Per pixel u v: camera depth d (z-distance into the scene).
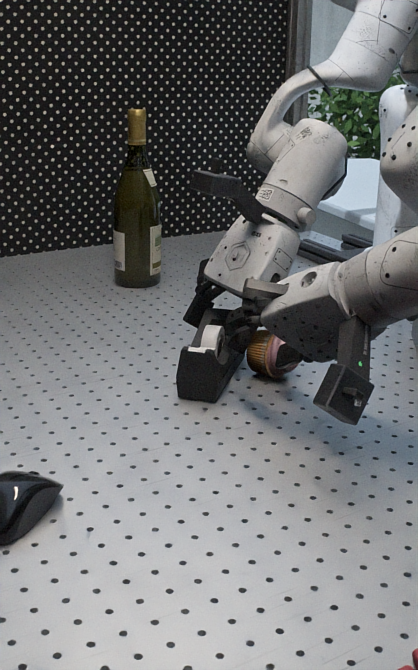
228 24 1.490
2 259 1.402
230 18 1.487
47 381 0.886
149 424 0.790
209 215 1.620
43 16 1.300
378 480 0.690
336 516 0.634
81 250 1.472
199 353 0.818
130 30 1.392
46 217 1.435
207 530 0.614
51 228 1.447
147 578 0.553
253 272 0.874
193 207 1.593
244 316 0.777
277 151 0.959
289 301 0.723
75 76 1.369
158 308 1.147
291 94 0.941
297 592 0.540
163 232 1.577
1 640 0.484
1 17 1.263
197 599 0.532
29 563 0.565
